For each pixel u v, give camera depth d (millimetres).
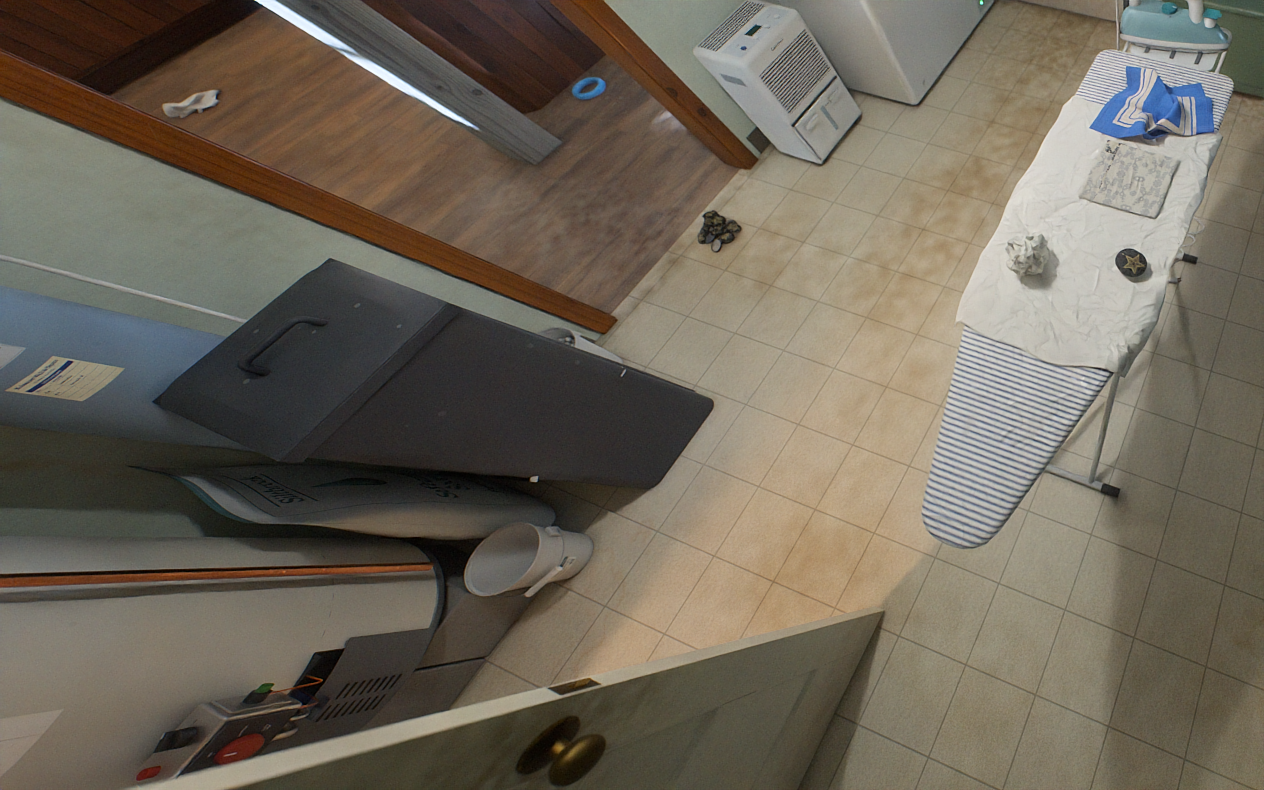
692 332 1917
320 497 1204
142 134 1013
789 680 1159
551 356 1281
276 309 1050
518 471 1292
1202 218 2156
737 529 1612
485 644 1443
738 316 1947
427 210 2170
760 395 1808
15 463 999
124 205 1025
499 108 2115
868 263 2054
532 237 2108
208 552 1049
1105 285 984
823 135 2196
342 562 1204
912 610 1514
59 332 893
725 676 935
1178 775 1346
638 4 1724
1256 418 1774
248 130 2374
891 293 1993
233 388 974
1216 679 1440
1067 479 1682
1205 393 1814
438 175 2255
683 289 2000
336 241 1282
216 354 1006
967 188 2227
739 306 1966
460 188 2223
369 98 2469
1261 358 1873
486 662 1455
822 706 1319
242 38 2666
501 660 1457
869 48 2162
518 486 1670
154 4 2483
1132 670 1449
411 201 2191
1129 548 1590
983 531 790
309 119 2406
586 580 1548
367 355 1007
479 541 1596
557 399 1321
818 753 1366
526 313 1684
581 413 1385
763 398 1803
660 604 1520
